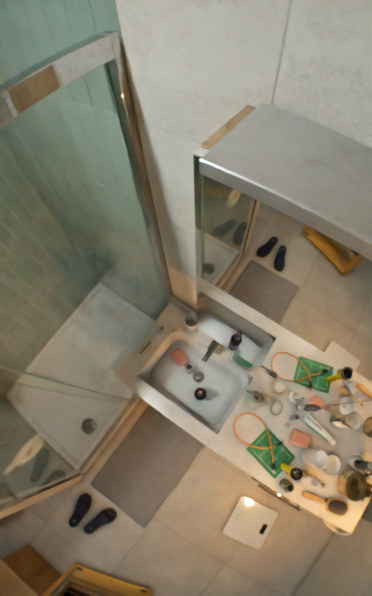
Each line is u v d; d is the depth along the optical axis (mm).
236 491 1698
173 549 1533
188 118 454
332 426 1106
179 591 1392
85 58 351
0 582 1091
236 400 1242
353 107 282
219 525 1600
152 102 466
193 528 1596
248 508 1620
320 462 970
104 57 376
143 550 1530
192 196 636
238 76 338
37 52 491
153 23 325
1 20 438
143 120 519
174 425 1221
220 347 1281
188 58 353
